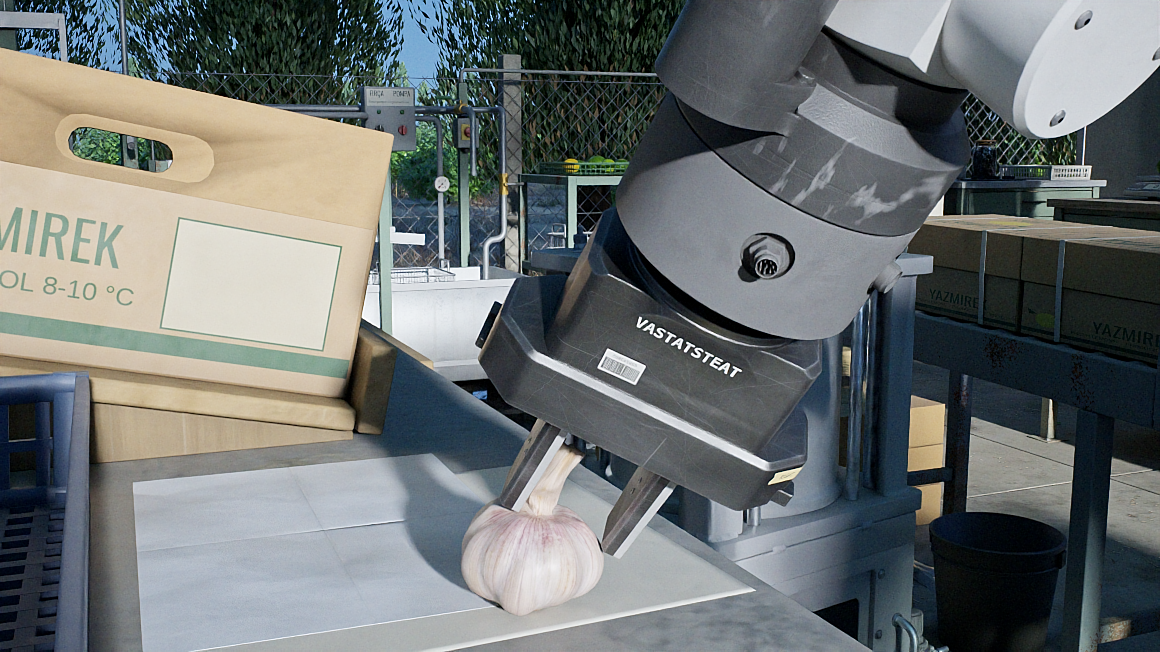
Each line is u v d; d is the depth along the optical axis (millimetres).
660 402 386
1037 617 2241
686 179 332
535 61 7553
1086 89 288
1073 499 1800
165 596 466
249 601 461
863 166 309
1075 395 1787
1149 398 1659
